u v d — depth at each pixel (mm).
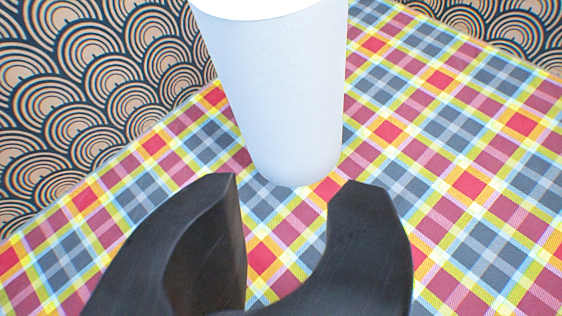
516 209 353
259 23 203
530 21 409
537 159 376
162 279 92
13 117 341
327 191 390
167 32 405
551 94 414
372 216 114
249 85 254
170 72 442
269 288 346
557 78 424
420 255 343
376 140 414
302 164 352
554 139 385
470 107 420
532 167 372
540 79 426
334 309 81
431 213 362
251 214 388
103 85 388
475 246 340
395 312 79
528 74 432
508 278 322
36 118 358
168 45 416
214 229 126
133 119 445
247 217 387
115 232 400
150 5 372
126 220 406
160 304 84
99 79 381
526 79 429
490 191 365
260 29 207
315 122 300
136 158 448
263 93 258
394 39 492
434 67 458
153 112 461
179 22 408
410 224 359
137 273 93
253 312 81
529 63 441
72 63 350
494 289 319
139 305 84
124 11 356
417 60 468
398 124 421
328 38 232
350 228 107
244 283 169
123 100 418
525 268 325
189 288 113
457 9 466
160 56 418
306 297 84
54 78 347
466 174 378
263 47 219
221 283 138
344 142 419
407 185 381
